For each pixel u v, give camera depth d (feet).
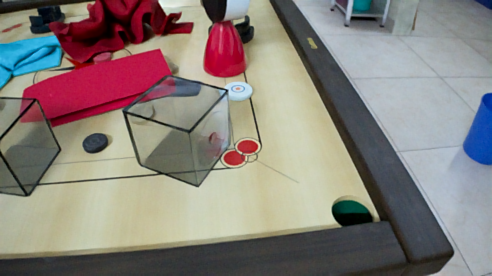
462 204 3.920
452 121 5.218
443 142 4.801
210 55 1.604
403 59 6.777
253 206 1.081
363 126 1.315
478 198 4.000
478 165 4.461
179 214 1.043
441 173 4.312
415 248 0.910
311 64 1.681
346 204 1.192
